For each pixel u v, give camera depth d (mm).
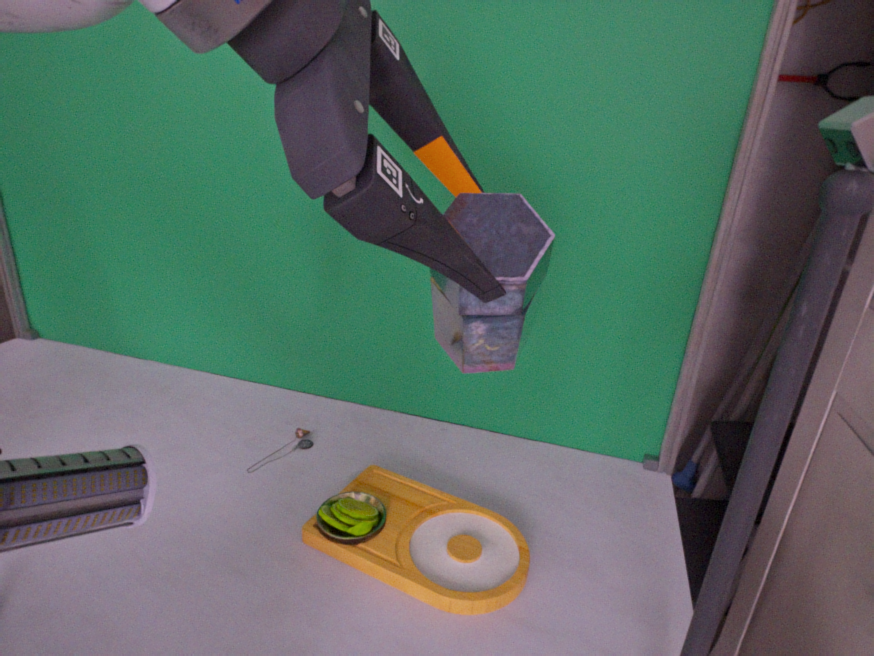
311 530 654
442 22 721
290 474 780
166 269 982
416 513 694
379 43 306
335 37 250
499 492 772
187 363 1045
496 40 711
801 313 332
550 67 705
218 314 985
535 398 872
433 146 357
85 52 878
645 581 642
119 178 943
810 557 753
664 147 701
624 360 811
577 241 770
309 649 537
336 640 548
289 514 706
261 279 935
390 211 250
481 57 723
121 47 858
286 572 621
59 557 620
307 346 957
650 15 657
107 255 1008
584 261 777
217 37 220
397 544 645
